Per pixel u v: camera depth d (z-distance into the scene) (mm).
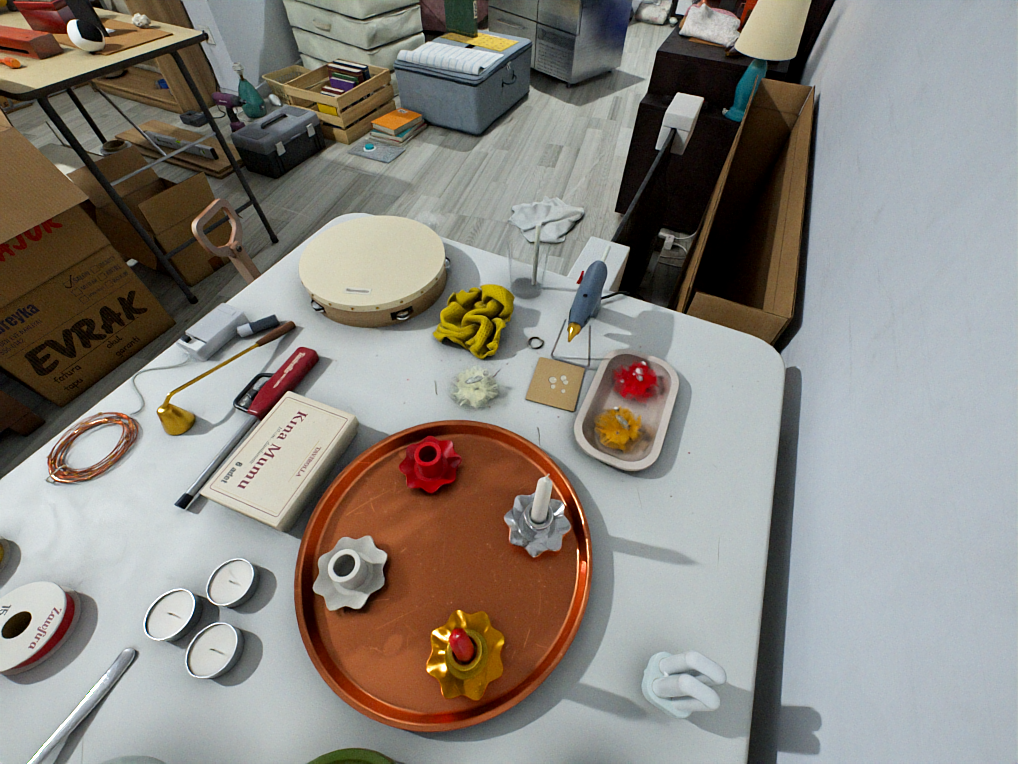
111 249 1317
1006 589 227
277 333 564
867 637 308
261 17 2626
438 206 2088
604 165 2375
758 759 376
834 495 414
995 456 263
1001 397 274
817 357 572
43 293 1210
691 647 377
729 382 554
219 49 2477
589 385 545
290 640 372
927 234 426
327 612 384
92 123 1819
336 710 344
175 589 393
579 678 361
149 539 418
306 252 621
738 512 451
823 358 553
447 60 2327
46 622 359
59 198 1109
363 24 2449
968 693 226
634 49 3544
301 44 2822
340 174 2239
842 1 1468
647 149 1781
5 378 1414
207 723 337
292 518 417
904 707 259
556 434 501
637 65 3323
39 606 366
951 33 544
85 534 419
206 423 497
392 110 2647
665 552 425
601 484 466
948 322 349
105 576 398
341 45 2625
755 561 422
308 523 414
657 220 1384
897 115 616
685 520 445
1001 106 387
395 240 644
